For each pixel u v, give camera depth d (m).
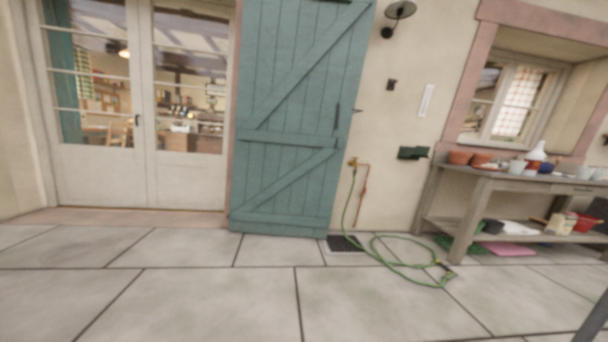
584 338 0.627
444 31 1.400
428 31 1.386
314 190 1.440
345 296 1.022
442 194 1.784
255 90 1.264
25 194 1.508
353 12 1.139
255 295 0.973
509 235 1.483
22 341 0.688
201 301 0.911
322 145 1.337
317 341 0.784
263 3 1.143
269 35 1.185
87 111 1.544
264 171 1.403
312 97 1.275
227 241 1.413
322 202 1.465
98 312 0.815
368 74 1.413
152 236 1.386
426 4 1.337
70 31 1.398
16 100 1.391
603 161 1.926
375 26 1.333
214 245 1.351
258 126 1.307
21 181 1.475
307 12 1.154
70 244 1.218
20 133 1.435
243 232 1.566
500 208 1.920
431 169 1.697
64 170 1.638
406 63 1.426
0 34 1.275
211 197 1.865
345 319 0.891
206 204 1.874
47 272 0.992
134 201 1.782
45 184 1.622
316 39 1.190
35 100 1.458
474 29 1.423
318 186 1.432
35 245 1.179
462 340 0.850
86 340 0.709
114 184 1.719
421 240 1.710
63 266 1.039
